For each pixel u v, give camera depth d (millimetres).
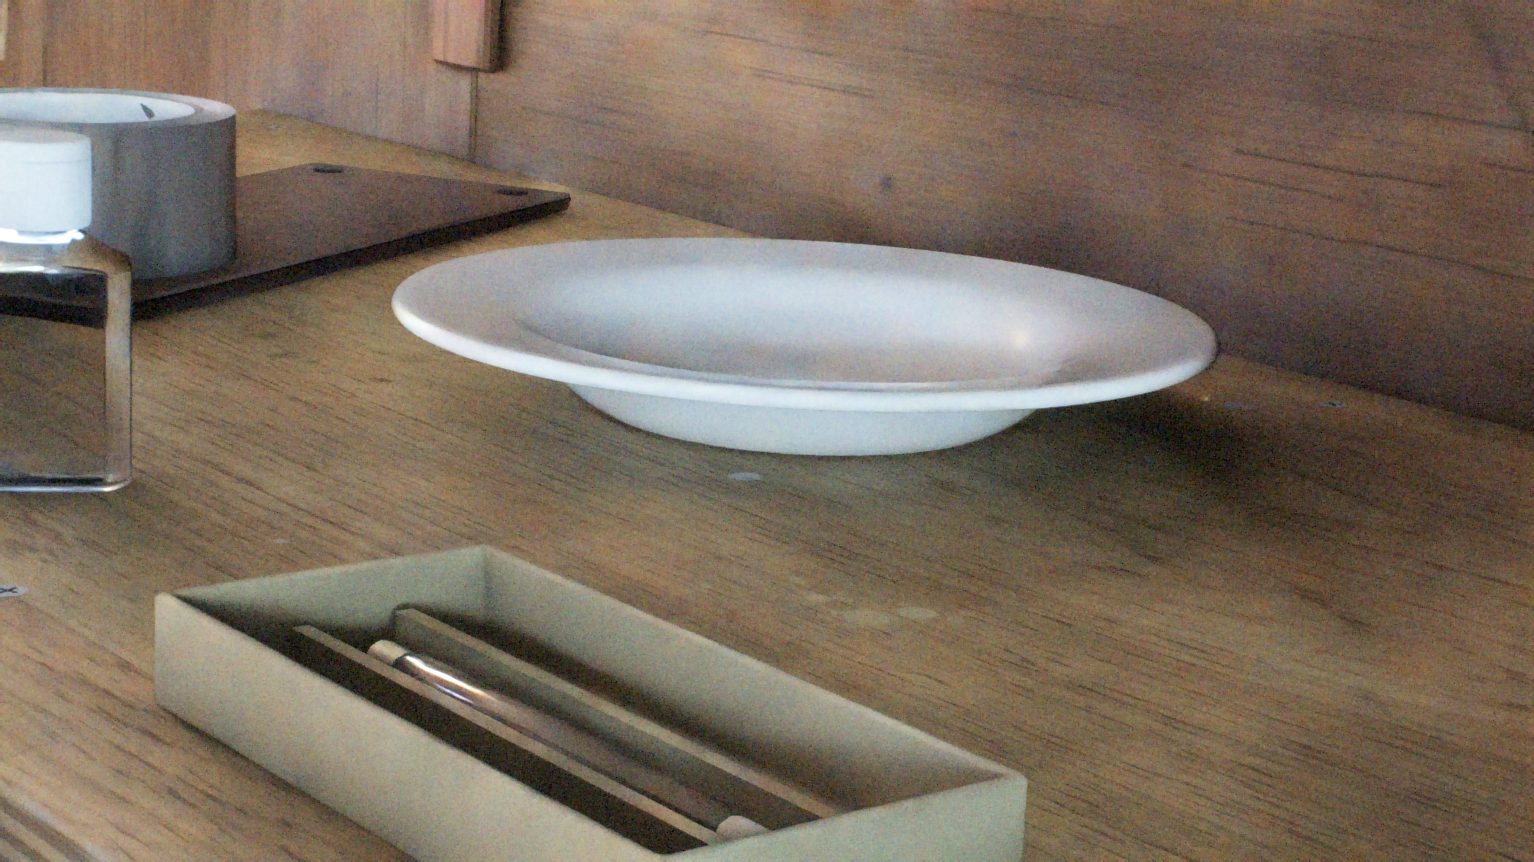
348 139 1333
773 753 525
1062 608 651
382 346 889
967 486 756
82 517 682
